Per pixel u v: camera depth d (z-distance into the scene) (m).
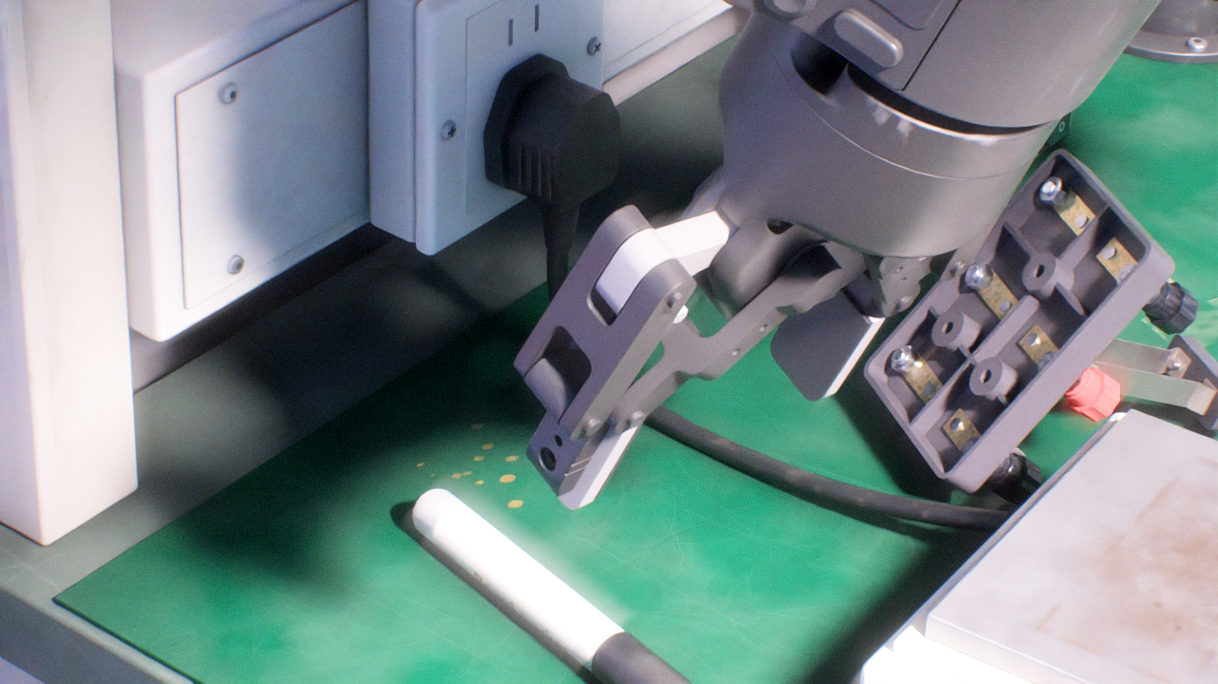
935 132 0.743
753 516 1.009
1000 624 0.867
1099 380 1.000
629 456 1.033
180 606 0.963
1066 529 0.903
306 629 0.956
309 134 0.993
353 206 1.024
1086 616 0.871
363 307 1.104
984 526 0.975
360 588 0.973
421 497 0.989
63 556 0.985
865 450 1.040
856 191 0.760
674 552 0.992
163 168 0.947
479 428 1.043
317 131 0.995
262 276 1.003
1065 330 1.001
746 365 1.078
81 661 0.962
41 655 0.975
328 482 1.017
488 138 1.014
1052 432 1.052
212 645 0.948
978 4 0.710
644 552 0.992
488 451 1.033
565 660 0.948
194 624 0.956
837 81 0.749
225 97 0.952
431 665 0.944
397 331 1.092
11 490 0.985
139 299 0.973
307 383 1.065
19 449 0.973
